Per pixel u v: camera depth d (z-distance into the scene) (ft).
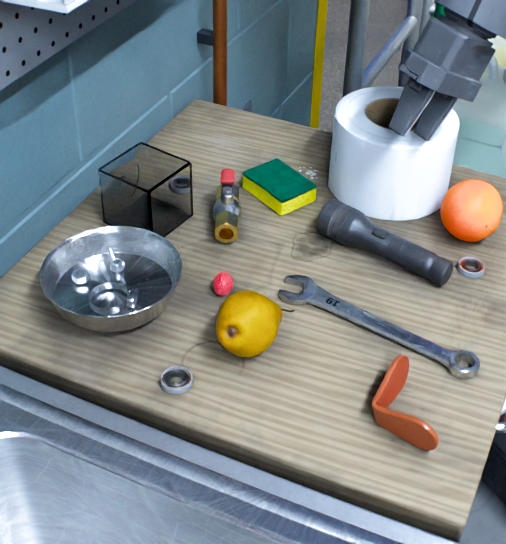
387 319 2.933
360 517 2.226
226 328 2.650
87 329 2.802
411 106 2.885
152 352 2.783
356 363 2.765
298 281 3.043
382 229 3.150
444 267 3.016
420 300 3.014
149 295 2.943
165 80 3.848
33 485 2.541
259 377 2.708
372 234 3.136
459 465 2.446
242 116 4.010
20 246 3.158
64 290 2.952
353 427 2.554
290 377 2.711
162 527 2.368
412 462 2.453
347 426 2.557
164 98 3.899
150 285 2.984
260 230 3.314
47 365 2.724
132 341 2.821
